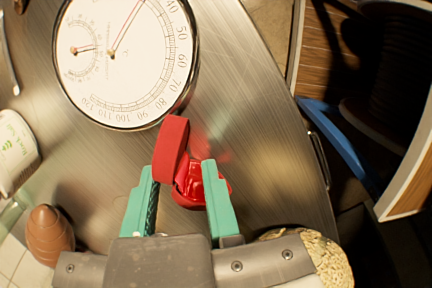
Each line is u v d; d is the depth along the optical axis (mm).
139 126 137
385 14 378
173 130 114
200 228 227
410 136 390
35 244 181
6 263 197
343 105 607
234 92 133
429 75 284
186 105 141
